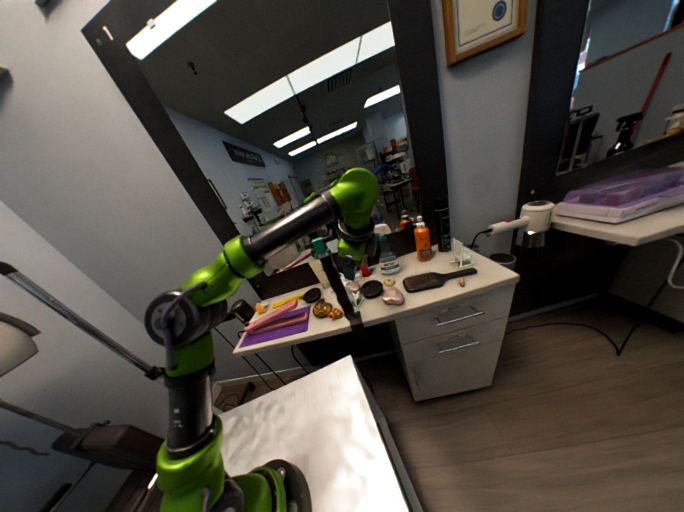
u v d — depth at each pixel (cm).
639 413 56.3
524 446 61.5
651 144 55.3
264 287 87.8
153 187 66.9
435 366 67.1
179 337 17.9
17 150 59.4
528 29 44.8
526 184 63.1
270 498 25.3
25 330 47.4
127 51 45.5
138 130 57.4
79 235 77.3
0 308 61.9
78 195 68.1
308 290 79.0
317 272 75.1
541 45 44.6
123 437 49.4
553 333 89.4
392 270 67.3
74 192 67.4
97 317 88.5
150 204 70.3
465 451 66.7
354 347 111.1
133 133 57.7
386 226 60.1
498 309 51.9
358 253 29.1
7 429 55.3
